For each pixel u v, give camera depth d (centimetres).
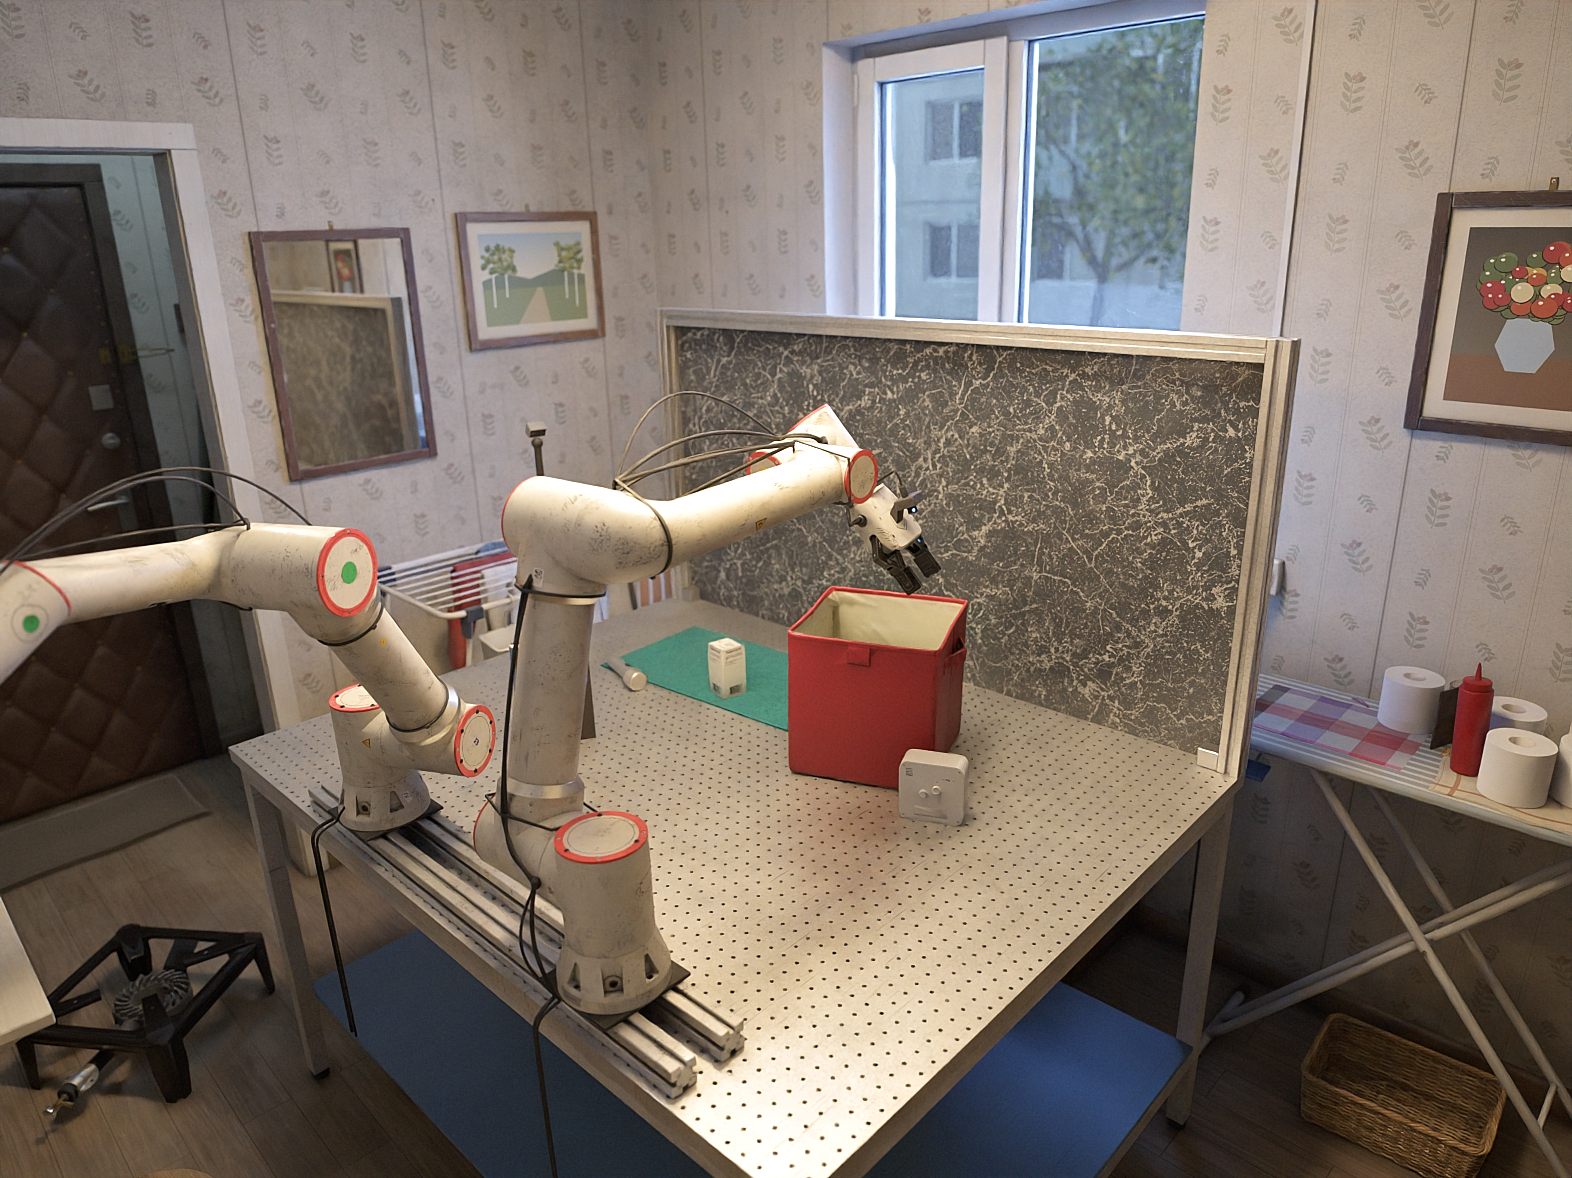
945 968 142.8
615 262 346.9
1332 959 245.9
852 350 231.7
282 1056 242.9
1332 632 227.9
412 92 287.4
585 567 125.3
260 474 280.2
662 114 338.0
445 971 236.7
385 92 282.2
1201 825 179.9
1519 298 188.0
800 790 189.8
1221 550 185.4
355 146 279.7
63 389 330.7
